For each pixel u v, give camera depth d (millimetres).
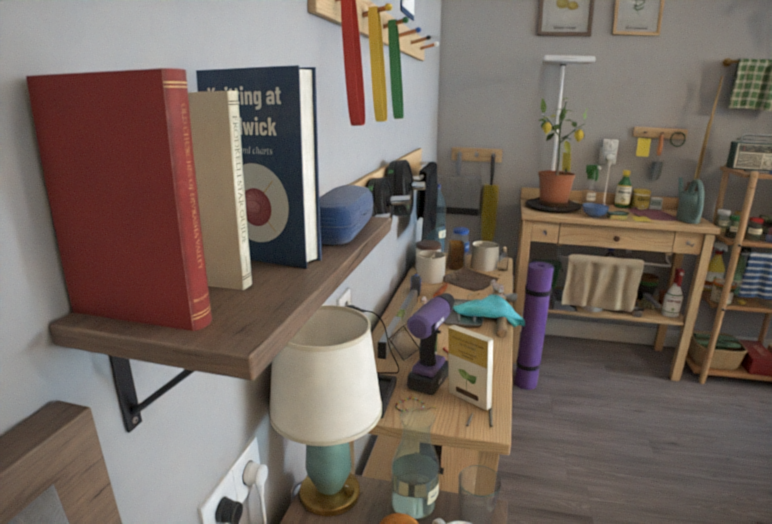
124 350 387
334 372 738
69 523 387
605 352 2612
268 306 444
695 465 1762
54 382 415
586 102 2391
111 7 437
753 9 2079
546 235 2272
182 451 615
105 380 476
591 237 2221
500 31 2383
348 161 1186
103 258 394
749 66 2101
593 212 2161
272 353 392
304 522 851
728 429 1959
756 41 2116
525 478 1726
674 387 2273
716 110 2252
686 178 2385
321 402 744
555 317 2795
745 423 1994
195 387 635
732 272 2097
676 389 2256
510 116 2505
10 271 367
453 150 2619
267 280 507
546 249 2683
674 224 2099
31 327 389
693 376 2364
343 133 1130
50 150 372
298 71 472
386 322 1557
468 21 2404
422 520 859
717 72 2199
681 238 2122
